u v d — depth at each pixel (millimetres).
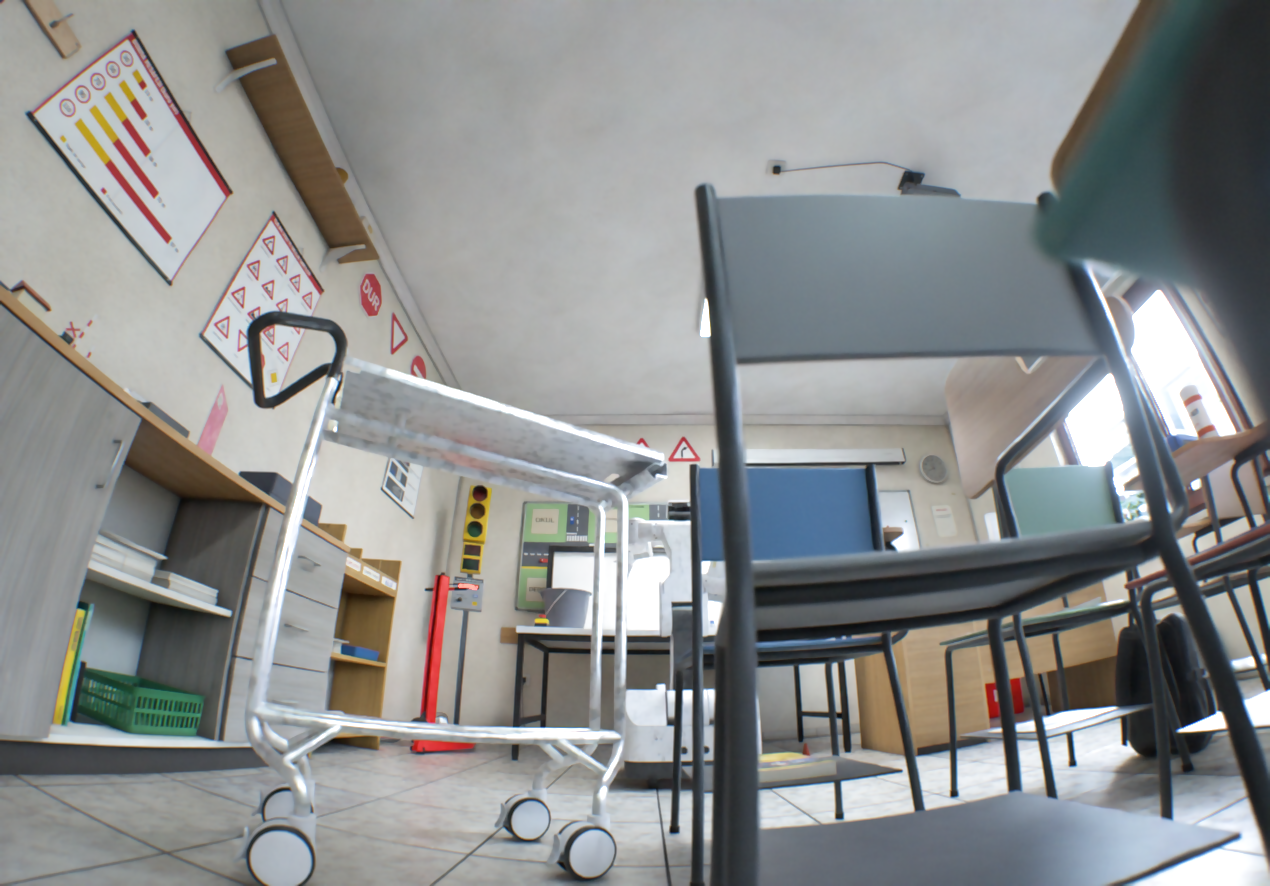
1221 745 748
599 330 3505
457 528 4087
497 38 1758
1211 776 603
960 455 898
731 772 284
